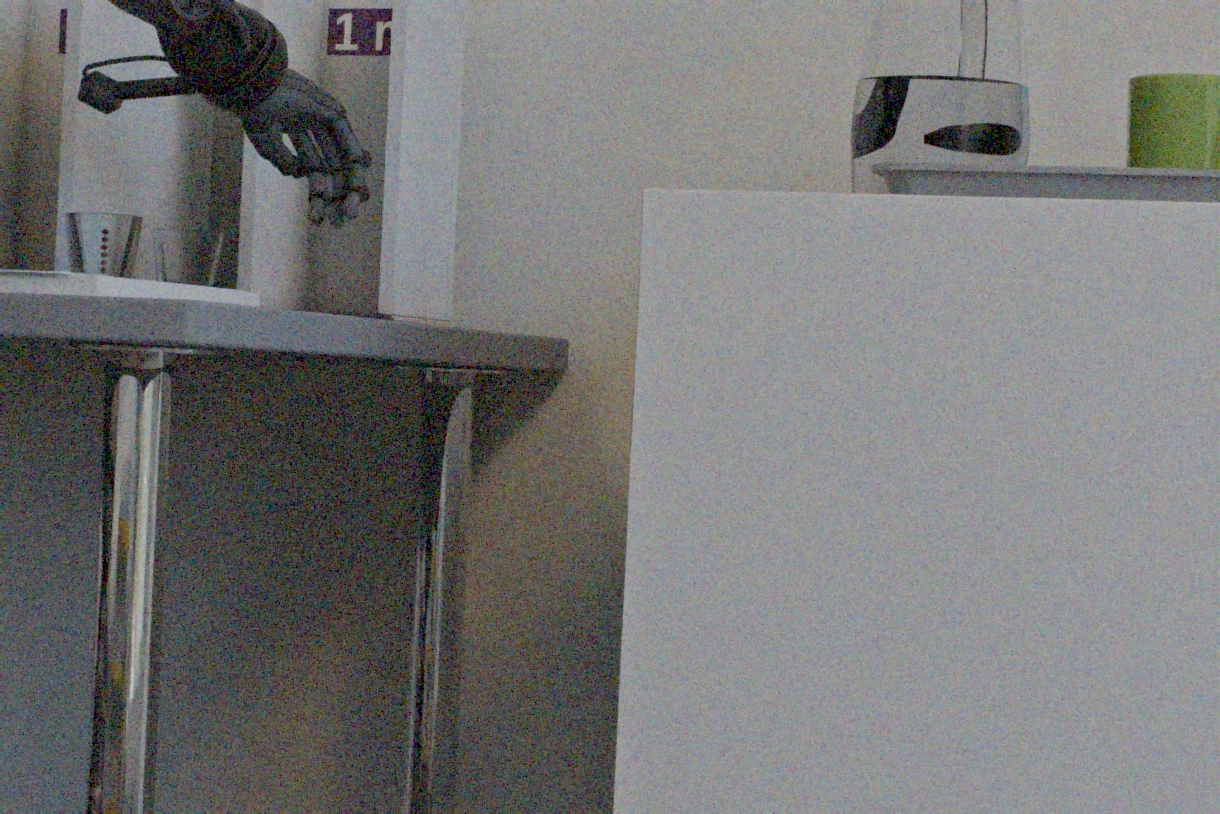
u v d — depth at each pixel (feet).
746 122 6.949
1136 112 5.939
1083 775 5.146
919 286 5.259
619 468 7.040
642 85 7.037
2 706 7.594
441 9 6.855
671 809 5.398
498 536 7.141
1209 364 5.085
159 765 7.439
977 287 5.224
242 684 7.365
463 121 7.190
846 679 5.292
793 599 5.327
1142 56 6.639
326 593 7.291
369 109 7.046
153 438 5.399
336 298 7.066
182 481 7.430
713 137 6.976
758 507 5.352
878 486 5.278
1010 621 5.194
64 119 6.581
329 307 7.072
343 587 7.276
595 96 7.077
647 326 5.429
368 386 7.263
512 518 7.130
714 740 5.373
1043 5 6.716
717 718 5.372
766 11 6.937
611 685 7.038
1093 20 6.677
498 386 7.148
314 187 6.371
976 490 5.218
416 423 7.218
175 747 7.424
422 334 6.169
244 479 7.372
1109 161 6.660
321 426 7.304
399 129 6.663
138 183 6.868
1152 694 5.108
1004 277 5.208
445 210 6.938
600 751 7.044
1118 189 5.384
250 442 7.368
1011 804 5.188
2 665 7.596
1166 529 5.105
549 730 7.089
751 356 5.362
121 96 6.038
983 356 5.218
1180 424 5.100
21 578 7.581
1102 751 5.135
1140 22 6.641
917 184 5.510
